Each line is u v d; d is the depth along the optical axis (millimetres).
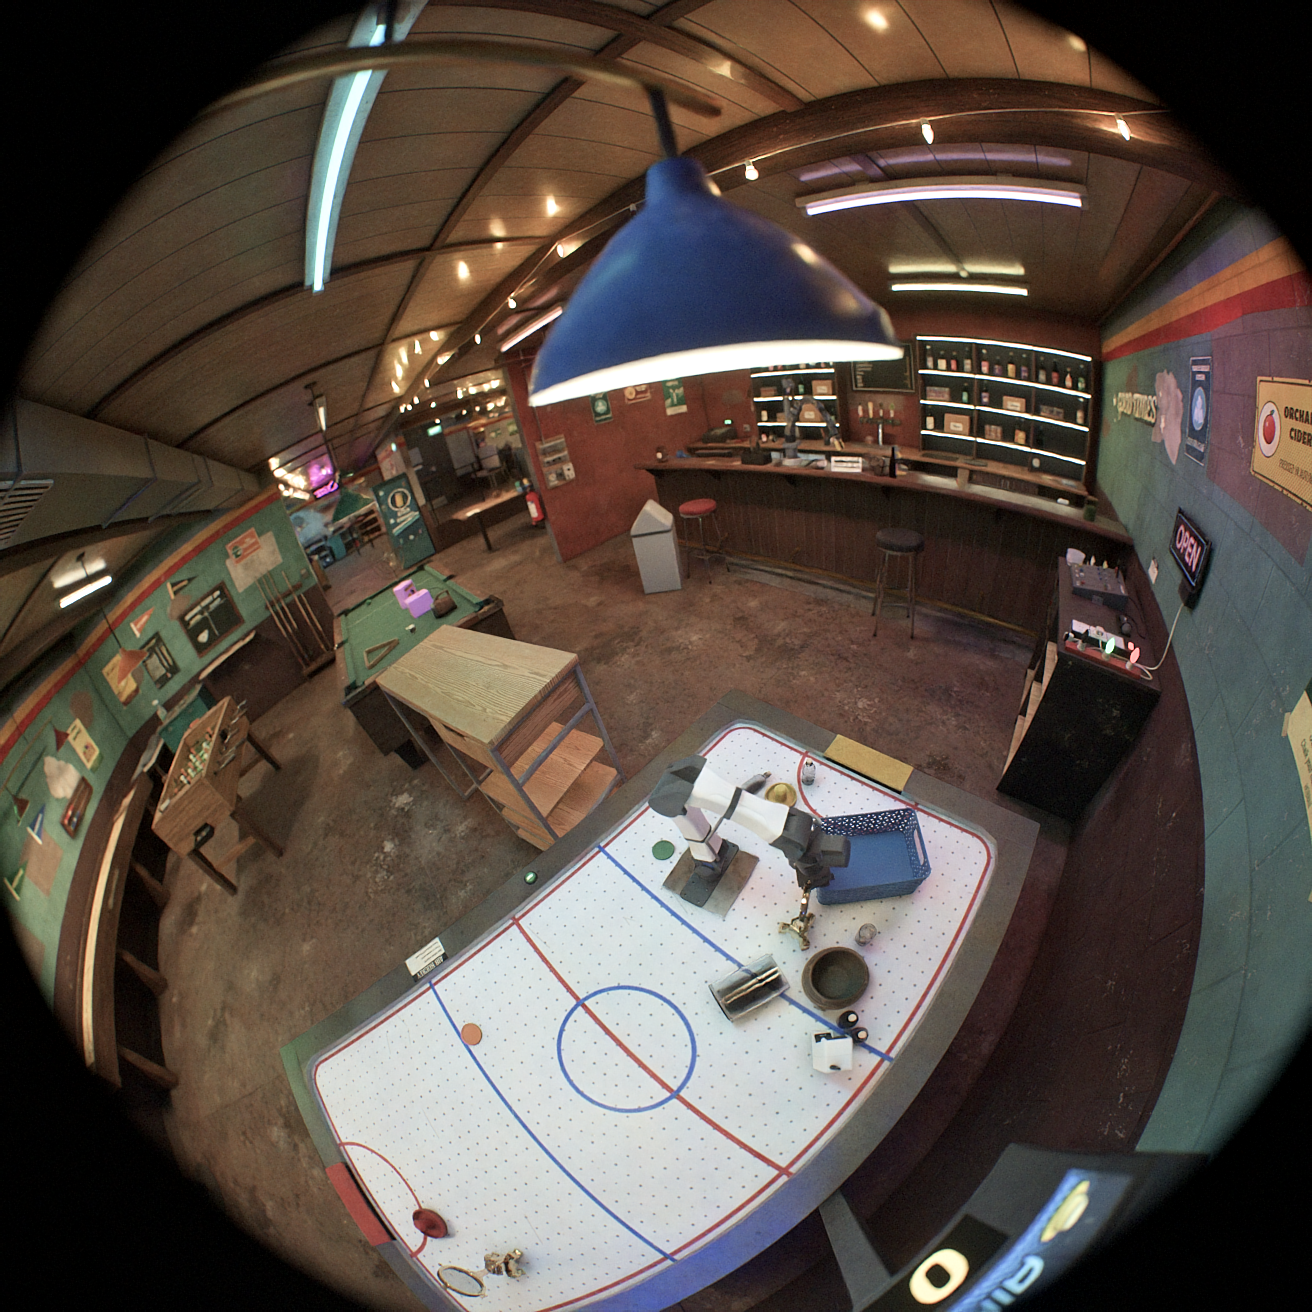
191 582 2523
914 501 2721
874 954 743
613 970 818
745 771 1265
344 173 254
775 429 5431
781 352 369
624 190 893
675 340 171
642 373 394
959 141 328
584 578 4667
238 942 1258
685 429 5887
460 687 1535
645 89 115
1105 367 1930
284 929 1445
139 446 505
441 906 1701
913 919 784
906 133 371
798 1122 460
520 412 4060
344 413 2995
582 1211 291
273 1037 822
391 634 2687
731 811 718
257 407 1394
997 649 2556
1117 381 1631
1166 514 999
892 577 3205
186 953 978
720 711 1467
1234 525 443
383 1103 437
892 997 647
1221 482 490
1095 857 997
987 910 719
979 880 804
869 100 309
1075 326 2038
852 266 2115
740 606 3586
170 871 1556
